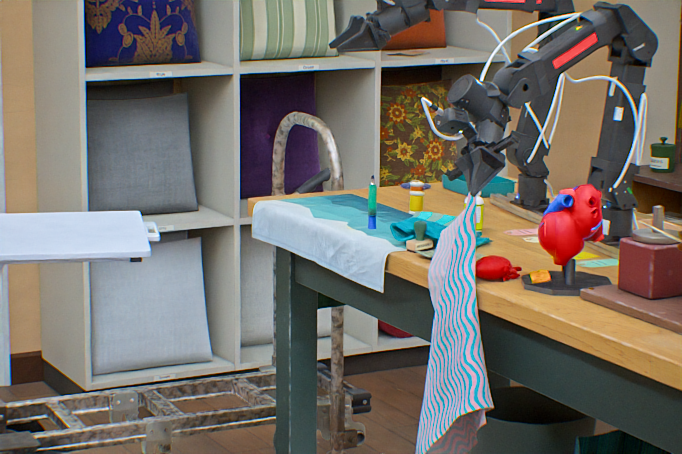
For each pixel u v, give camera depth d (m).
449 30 5.929
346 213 3.576
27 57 5.324
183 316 5.307
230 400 5.332
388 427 5.078
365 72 5.470
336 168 4.246
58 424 4.284
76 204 5.072
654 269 2.759
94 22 5.116
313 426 3.801
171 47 5.210
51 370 5.437
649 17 6.175
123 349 5.227
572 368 2.812
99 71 5.047
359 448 4.886
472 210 2.956
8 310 5.428
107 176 5.196
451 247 3.027
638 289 2.790
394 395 5.398
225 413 4.289
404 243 3.280
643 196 5.983
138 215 3.544
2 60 5.288
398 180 5.672
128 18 5.128
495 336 3.013
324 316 5.650
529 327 2.803
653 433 2.635
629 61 3.160
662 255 2.761
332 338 4.329
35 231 3.372
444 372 2.978
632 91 3.140
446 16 5.939
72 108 5.030
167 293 5.281
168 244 5.345
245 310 5.528
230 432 5.020
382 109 5.641
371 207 3.403
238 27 5.165
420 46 5.806
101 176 5.195
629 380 2.678
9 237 3.313
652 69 6.185
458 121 2.978
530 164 3.511
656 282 2.765
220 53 5.258
